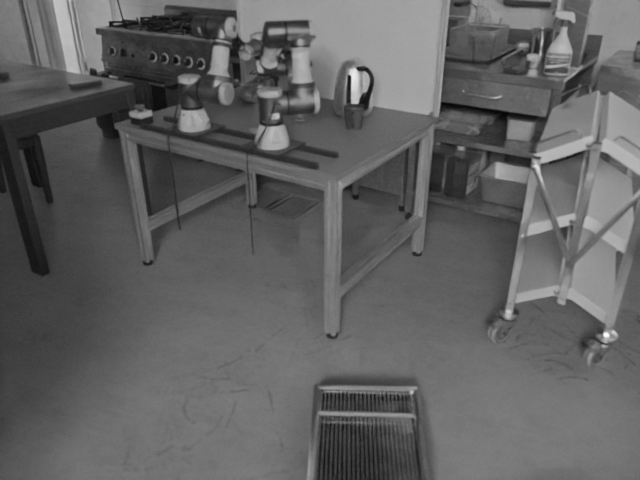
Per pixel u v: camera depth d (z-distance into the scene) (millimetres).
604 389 2046
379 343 2276
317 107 2105
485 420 1915
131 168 2568
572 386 2059
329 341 2288
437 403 1984
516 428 1884
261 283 2669
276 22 1990
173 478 1710
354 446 1693
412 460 1648
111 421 1911
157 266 2806
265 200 3508
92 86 2812
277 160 2085
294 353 2222
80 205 3440
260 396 2015
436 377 2101
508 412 1947
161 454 1789
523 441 1835
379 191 3629
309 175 2016
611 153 1863
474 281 2685
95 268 2789
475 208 3014
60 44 5570
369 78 2443
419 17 2465
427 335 2322
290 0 2774
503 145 2833
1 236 3086
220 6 4342
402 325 2382
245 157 2149
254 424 1899
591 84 3162
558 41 2542
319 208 3408
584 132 1937
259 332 2339
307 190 3648
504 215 2940
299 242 3027
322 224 3217
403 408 1829
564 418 1923
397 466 1630
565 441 1835
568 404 1980
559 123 2203
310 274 2740
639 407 1968
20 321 2406
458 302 2531
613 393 2028
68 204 3453
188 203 2928
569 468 1742
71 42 5634
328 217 2059
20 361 2180
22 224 2624
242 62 3056
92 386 2059
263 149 2116
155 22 4011
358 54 2690
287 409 1959
